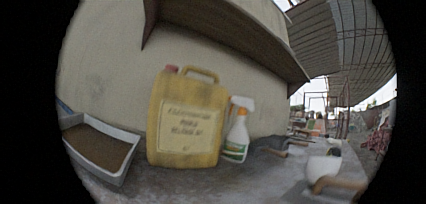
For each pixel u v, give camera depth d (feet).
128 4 0.662
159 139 0.527
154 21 0.928
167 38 1.162
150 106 0.528
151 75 1.059
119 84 0.791
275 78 2.478
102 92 0.608
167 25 1.144
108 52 0.638
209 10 0.928
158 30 1.076
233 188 0.483
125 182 0.180
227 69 1.681
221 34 1.383
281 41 1.311
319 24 4.178
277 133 2.500
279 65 1.957
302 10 3.880
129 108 0.868
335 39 4.436
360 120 7.584
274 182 0.530
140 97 0.968
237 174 0.673
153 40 1.050
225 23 1.134
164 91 0.576
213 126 0.747
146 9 0.763
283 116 2.684
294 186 0.411
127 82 0.865
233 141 0.944
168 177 0.442
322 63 8.373
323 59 7.659
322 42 5.633
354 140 4.482
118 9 0.560
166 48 1.163
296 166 0.730
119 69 0.785
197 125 0.682
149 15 0.703
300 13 4.240
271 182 0.536
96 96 0.530
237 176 0.642
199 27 1.260
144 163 0.458
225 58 1.670
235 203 0.331
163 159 0.517
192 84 0.683
